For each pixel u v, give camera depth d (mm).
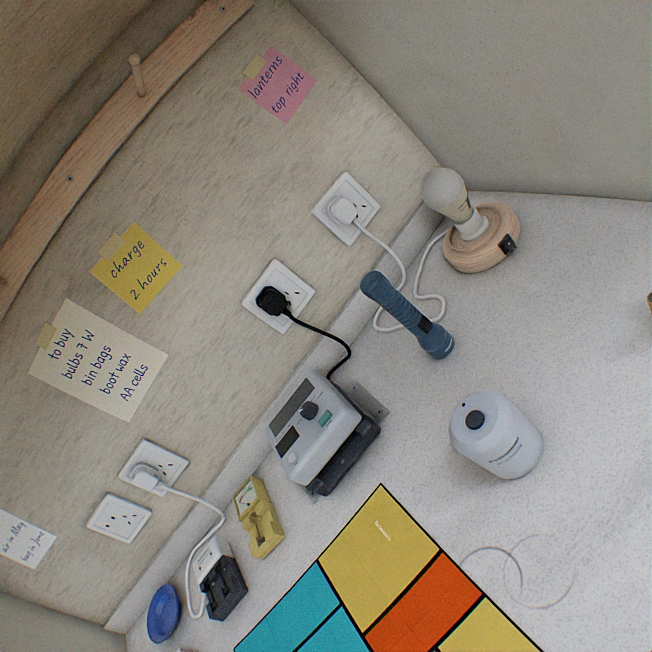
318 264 638
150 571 628
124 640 622
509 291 503
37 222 441
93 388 535
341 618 387
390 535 417
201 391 607
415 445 472
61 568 565
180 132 506
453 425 346
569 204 504
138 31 444
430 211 687
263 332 627
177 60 462
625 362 341
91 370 528
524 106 432
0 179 420
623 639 209
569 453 335
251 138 548
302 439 514
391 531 419
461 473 406
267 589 486
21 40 248
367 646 345
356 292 669
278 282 610
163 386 580
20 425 497
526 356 431
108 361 536
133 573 627
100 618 618
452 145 610
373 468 496
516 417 327
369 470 498
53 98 404
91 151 449
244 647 442
